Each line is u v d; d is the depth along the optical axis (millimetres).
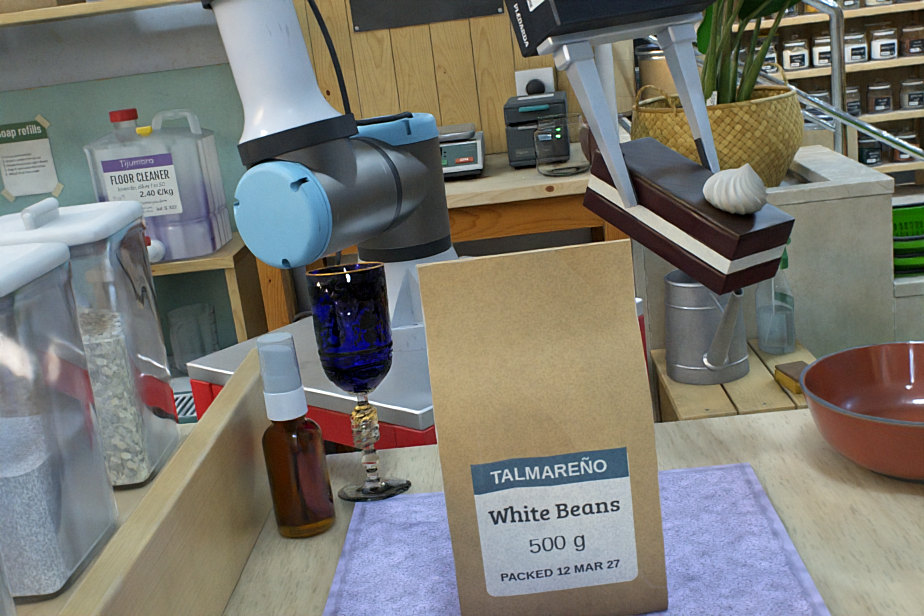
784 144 2265
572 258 527
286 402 671
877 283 2216
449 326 536
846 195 2167
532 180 2062
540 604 543
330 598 606
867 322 2239
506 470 526
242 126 2493
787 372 1943
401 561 636
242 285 2323
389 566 632
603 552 535
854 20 5498
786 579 566
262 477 722
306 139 860
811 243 2201
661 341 2272
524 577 537
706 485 681
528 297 532
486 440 522
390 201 929
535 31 655
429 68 2444
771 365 2071
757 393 1943
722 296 1979
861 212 2179
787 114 2264
